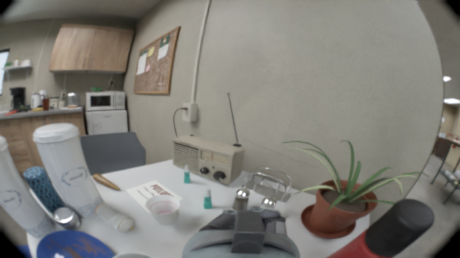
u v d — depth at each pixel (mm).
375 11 200
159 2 1057
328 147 393
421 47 151
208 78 673
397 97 249
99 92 1311
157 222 258
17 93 558
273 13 420
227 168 445
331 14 299
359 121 330
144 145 1356
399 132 254
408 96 226
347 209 213
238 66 560
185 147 514
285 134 479
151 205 274
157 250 171
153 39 1070
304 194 412
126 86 1642
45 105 797
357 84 319
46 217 105
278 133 495
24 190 85
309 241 208
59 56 877
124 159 806
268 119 512
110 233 179
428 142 188
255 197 402
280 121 485
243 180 505
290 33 406
